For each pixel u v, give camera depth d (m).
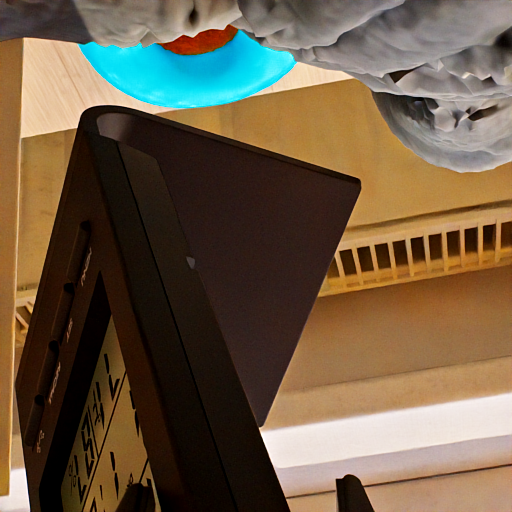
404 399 0.717
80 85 0.470
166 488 0.130
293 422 0.726
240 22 0.170
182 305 0.157
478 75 0.155
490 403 0.721
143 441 0.155
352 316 0.812
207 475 0.127
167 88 0.426
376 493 0.851
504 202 0.708
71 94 0.475
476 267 0.757
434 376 0.721
